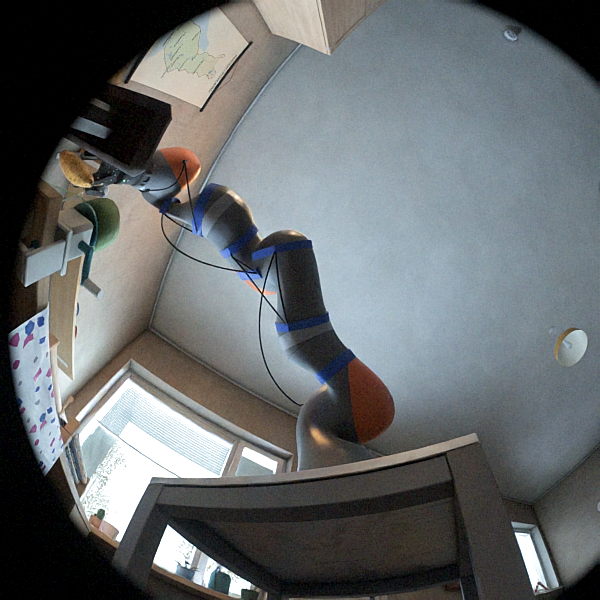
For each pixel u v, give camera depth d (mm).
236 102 1415
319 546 391
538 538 2889
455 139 1724
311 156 1793
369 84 1573
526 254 2043
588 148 1631
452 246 2038
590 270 2069
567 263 2056
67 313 839
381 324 2281
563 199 1843
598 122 1506
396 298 2198
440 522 360
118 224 370
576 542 2370
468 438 297
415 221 1973
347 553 403
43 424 325
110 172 434
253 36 970
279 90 1579
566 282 2123
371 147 1769
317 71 1525
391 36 1390
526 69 1410
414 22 1318
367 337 2324
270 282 724
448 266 2098
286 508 280
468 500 229
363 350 2370
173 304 2210
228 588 947
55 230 237
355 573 453
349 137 1740
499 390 2550
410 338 2328
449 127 1689
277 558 425
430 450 301
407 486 269
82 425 1285
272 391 2537
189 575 906
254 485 319
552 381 2532
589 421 2824
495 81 1498
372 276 2133
